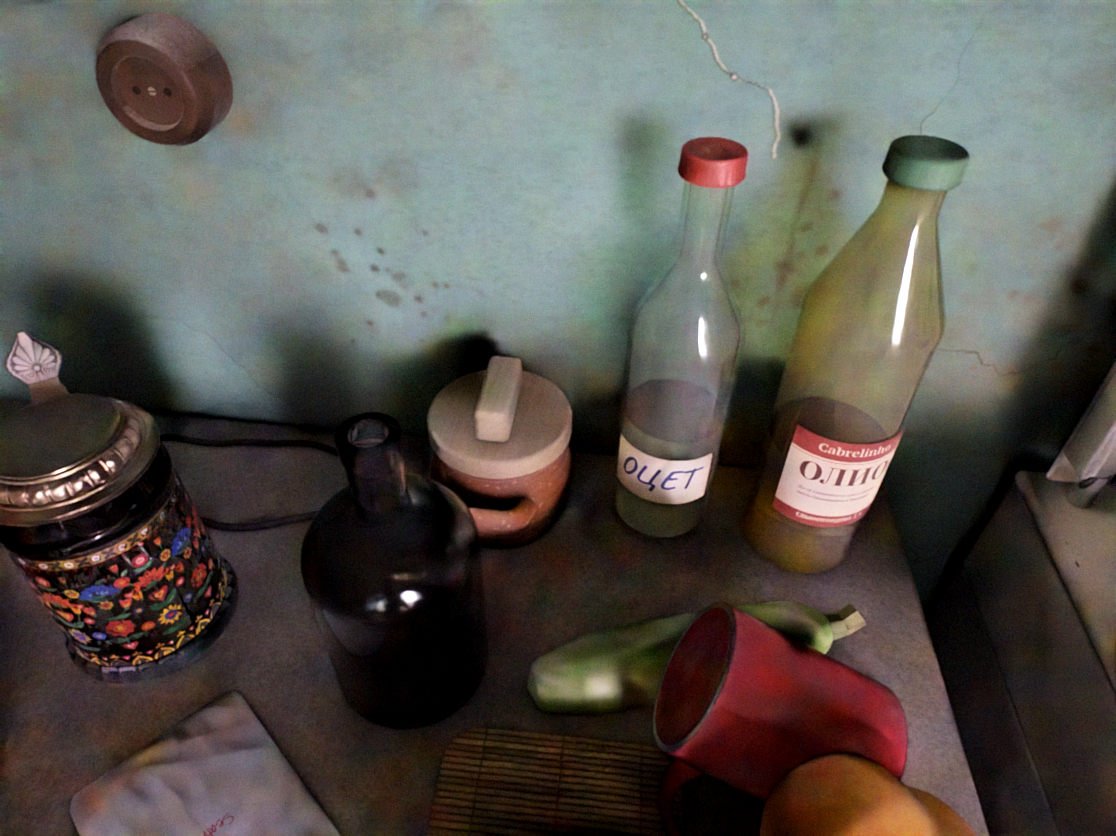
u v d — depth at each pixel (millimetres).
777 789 320
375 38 426
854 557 532
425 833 394
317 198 497
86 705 445
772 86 417
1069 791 460
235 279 549
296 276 540
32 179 514
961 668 608
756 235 476
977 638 586
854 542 543
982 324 498
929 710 447
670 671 414
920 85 407
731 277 498
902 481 600
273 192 498
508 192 478
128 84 429
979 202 445
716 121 433
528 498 490
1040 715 496
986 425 553
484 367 575
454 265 518
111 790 402
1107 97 400
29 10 439
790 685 352
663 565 526
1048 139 417
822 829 286
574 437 612
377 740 431
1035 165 427
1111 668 431
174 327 586
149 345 602
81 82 464
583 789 409
